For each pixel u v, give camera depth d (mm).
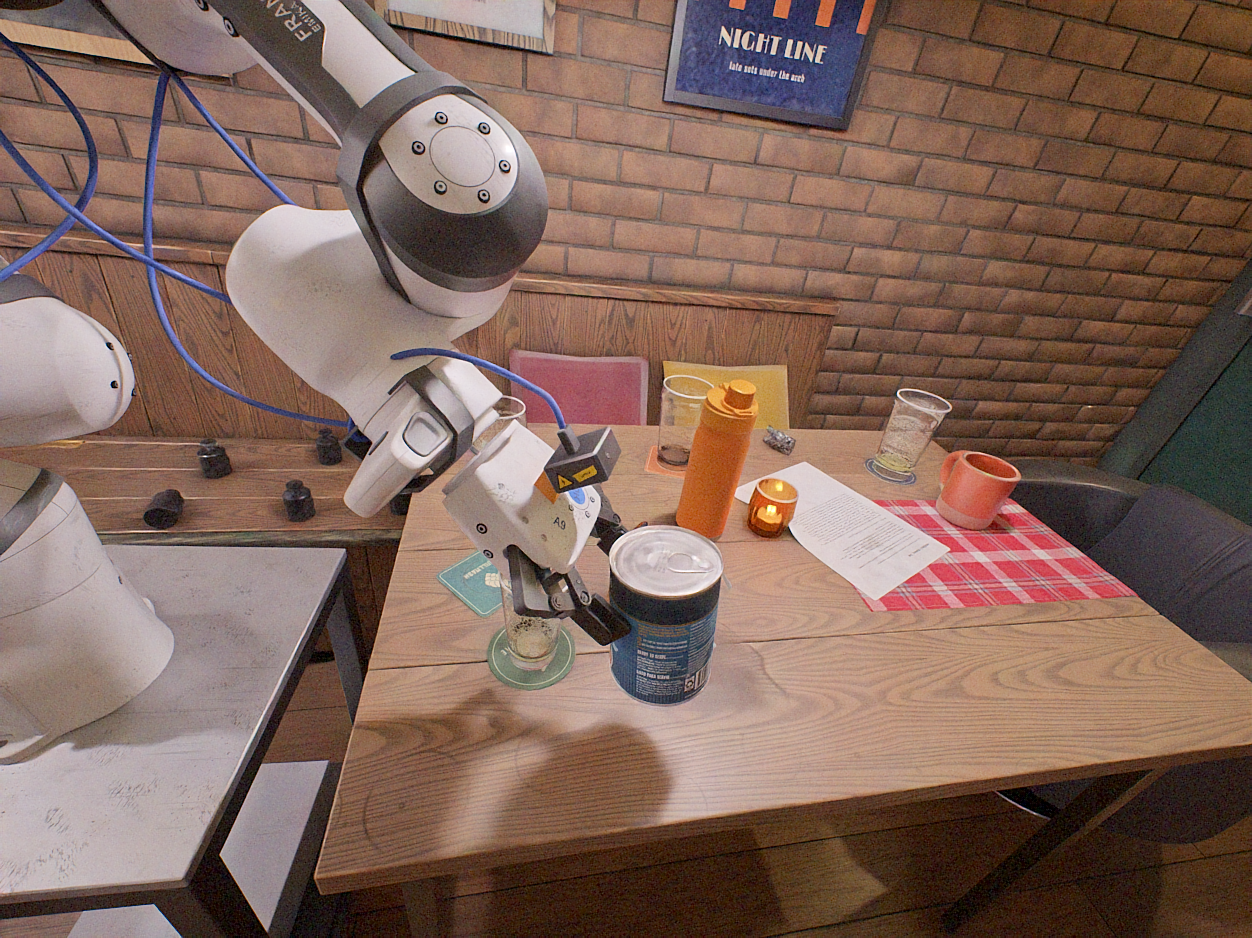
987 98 1312
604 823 439
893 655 630
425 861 404
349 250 344
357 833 412
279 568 705
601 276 1383
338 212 353
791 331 1505
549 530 368
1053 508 1324
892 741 535
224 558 708
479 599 619
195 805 469
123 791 472
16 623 453
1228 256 1696
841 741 528
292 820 840
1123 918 1099
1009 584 769
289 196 1173
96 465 1194
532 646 522
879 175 1367
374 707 497
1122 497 1275
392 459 298
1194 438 1837
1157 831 1008
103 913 727
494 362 1388
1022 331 1711
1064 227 1537
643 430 1027
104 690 519
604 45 1124
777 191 1344
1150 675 657
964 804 1250
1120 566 1243
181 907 453
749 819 470
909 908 1061
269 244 314
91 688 510
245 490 1185
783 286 1486
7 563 430
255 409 1331
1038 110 1349
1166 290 1720
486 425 367
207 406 1307
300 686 1286
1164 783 945
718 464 679
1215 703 633
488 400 361
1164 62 1340
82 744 500
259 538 1068
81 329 400
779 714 544
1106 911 1105
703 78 1177
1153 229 1591
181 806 467
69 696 498
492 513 353
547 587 382
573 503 403
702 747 504
